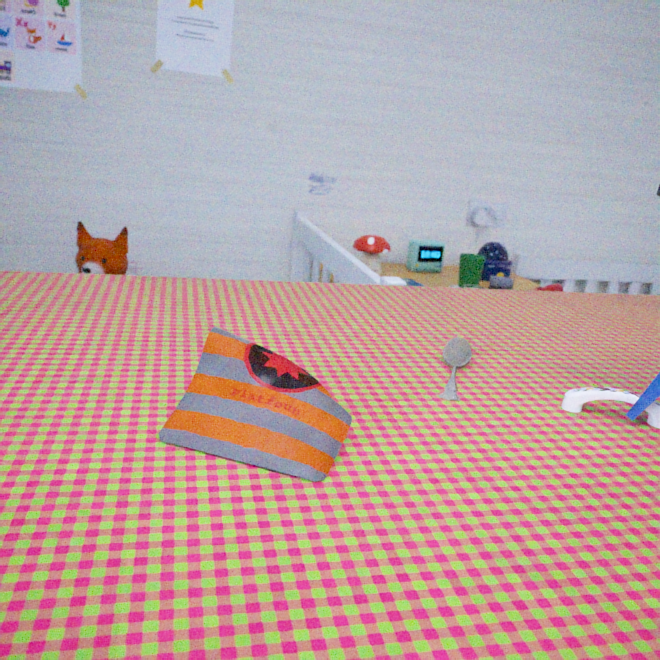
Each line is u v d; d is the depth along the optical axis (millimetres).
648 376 739
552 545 410
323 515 418
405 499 445
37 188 1913
